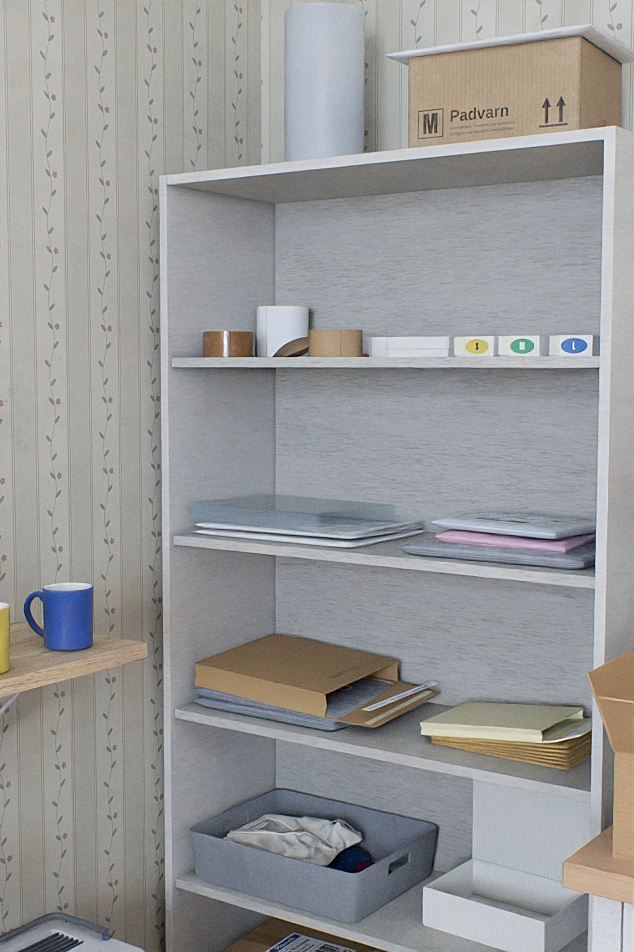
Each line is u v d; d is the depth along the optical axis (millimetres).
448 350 2201
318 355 2306
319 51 2342
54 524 2304
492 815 2426
